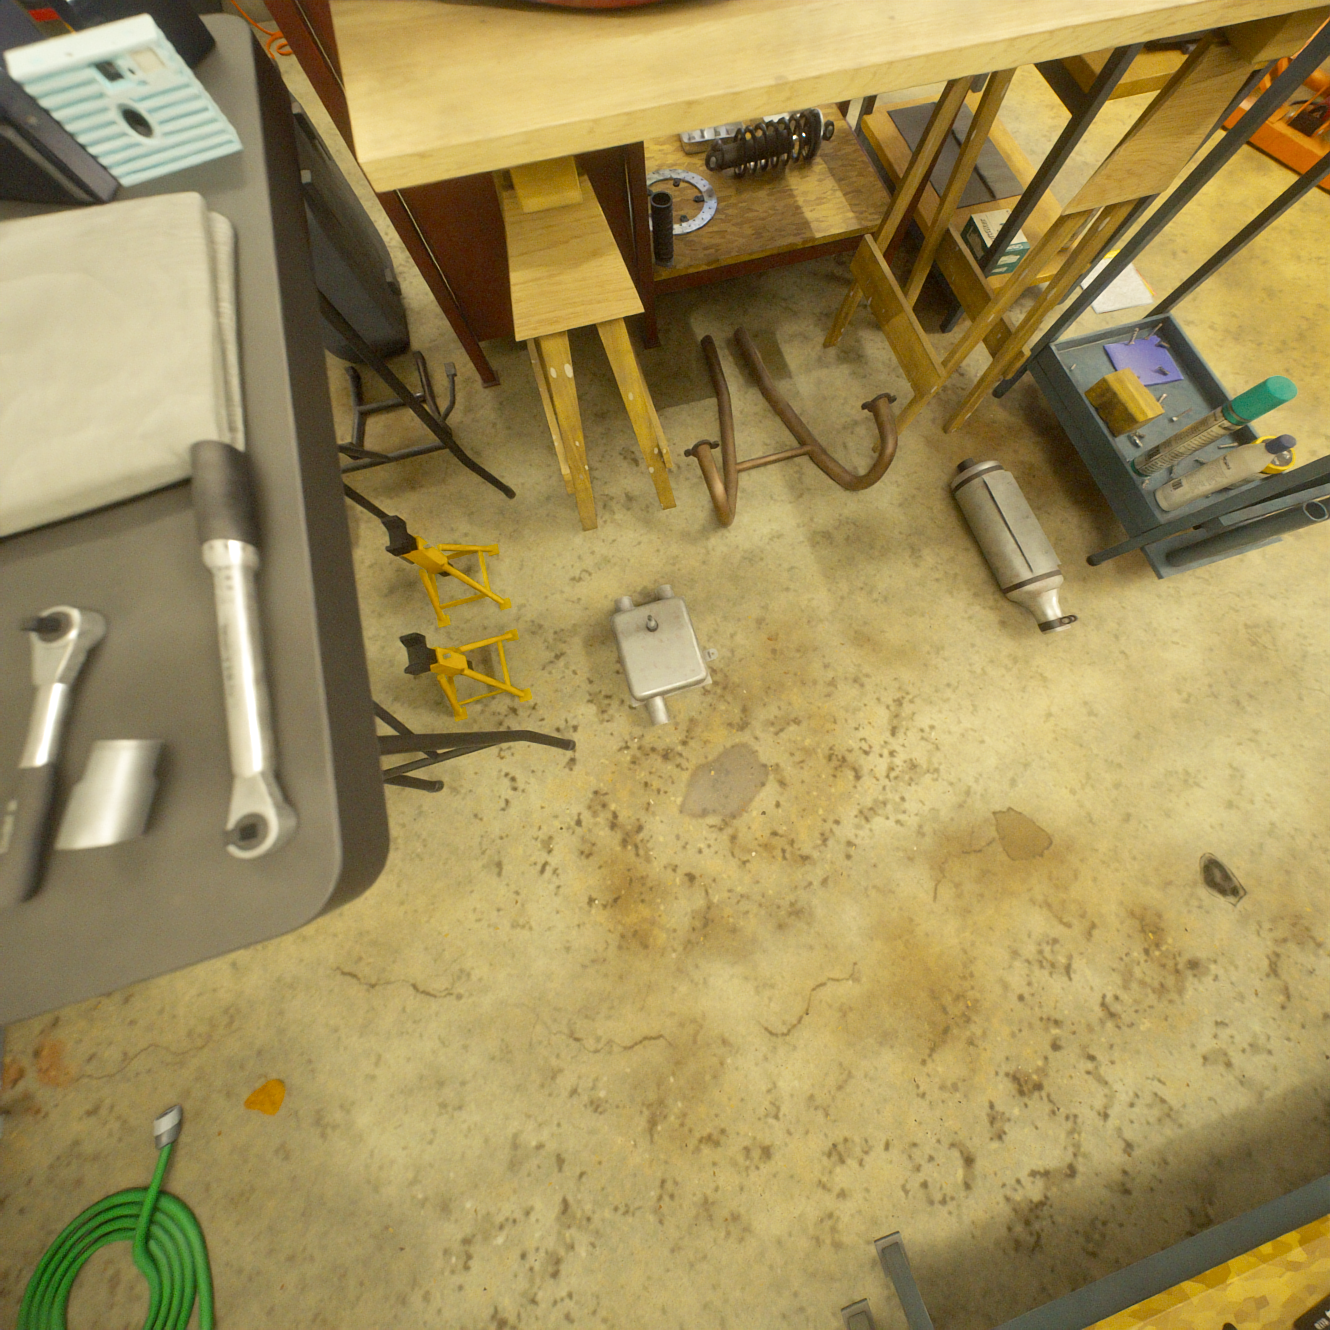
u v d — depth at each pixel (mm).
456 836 927
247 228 354
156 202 328
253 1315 742
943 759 977
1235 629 1058
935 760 976
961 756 979
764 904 903
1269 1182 801
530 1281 757
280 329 330
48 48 310
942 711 1003
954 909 904
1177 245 1361
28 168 332
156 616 275
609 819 939
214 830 245
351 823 257
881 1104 823
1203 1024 860
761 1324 747
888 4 384
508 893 902
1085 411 1003
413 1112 812
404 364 1220
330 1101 815
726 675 1017
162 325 301
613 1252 767
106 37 314
